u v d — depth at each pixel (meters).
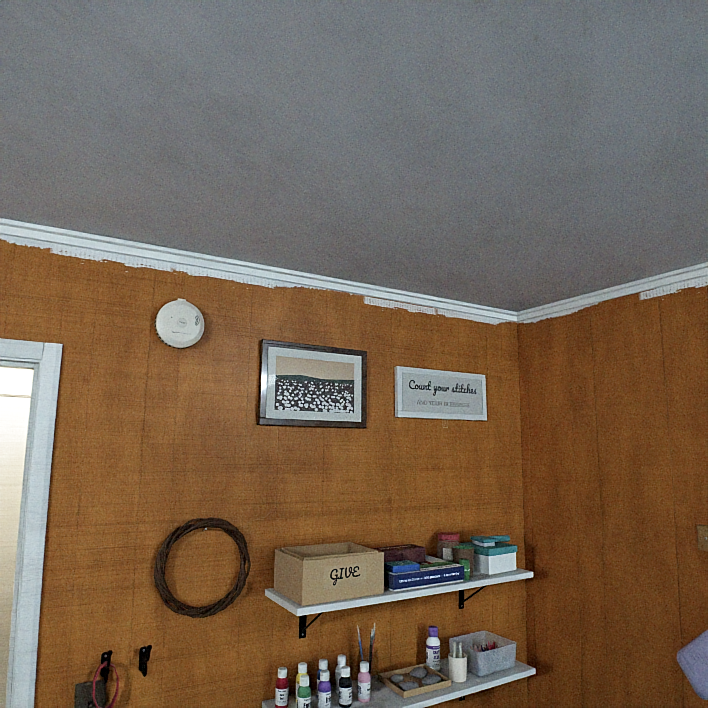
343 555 1.452
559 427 1.965
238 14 0.671
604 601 1.739
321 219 1.300
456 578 1.611
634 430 1.714
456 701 1.794
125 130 0.927
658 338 1.674
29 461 1.275
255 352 1.607
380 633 1.686
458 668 1.603
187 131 0.932
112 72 0.778
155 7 0.658
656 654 1.572
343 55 0.744
